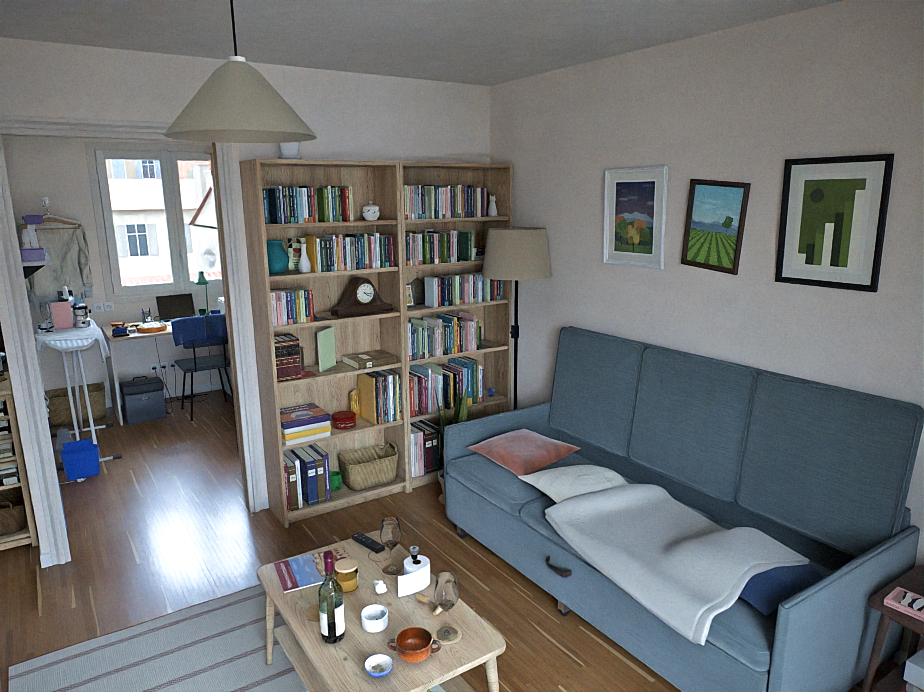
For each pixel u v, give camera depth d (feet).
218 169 11.175
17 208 17.123
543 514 9.594
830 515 8.300
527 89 12.905
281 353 11.521
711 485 9.753
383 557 8.465
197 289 19.970
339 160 11.316
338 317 12.071
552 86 12.310
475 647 6.760
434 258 12.835
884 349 8.087
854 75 7.947
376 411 12.884
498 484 10.565
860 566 7.162
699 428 9.860
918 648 8.233
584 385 11.863
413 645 6.738
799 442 8.608
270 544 11.513
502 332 14.316
